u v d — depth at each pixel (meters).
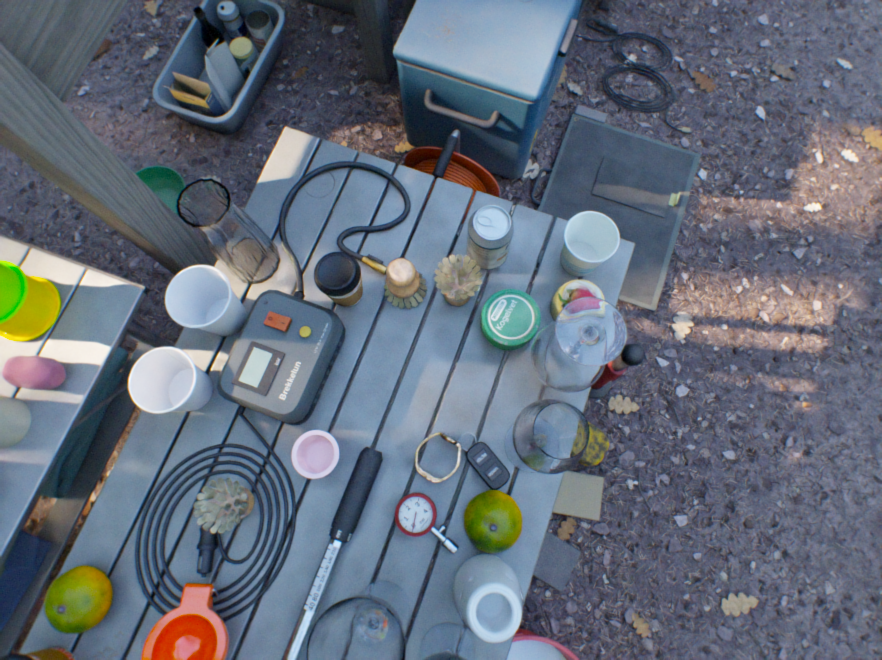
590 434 1.497
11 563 1.199
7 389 0.859
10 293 0.801
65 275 0.906
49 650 0.760
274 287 0.922
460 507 0.835
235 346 0.825
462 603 0.669
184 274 0.816
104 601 0.766
